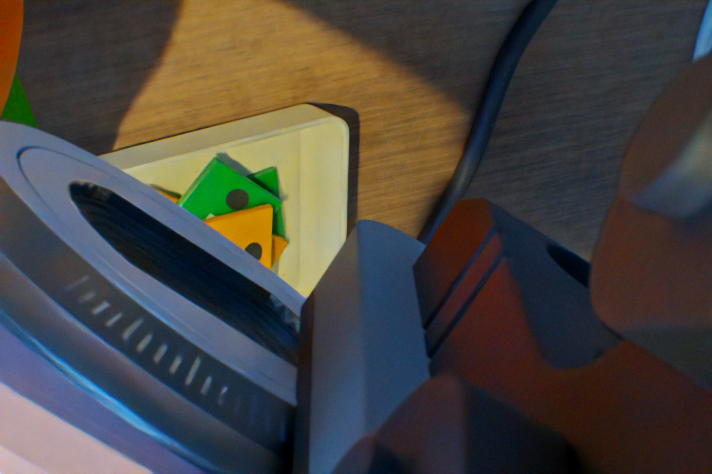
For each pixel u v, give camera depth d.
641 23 0.397
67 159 0.099
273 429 0.077
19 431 0.063
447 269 0.083
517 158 0.399
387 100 0.366
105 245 0.084
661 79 0.412
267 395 0.078
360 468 0.052
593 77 0.398
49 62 0.313
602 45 0.394
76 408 0.067
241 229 0.350
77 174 0.096
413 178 0.384
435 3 0.357
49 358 0.070
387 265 0.088
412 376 0.073
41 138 0.099
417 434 0.054
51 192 0.087
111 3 0.313
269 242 0.356
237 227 0.349
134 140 0.334
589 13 0.385
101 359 0.072
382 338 0.076
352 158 0.370
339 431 0.068
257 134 0.334
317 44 0.346
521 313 0.067
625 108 0.411
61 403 0.066
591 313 0.075
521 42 0.371
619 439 0.050
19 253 0.076
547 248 0.084
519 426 0.052
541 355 0.062
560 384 0.058
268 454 0.075
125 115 0.330
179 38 0.326
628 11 0.392
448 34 0.365
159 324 0.076
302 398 0.079
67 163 0.097
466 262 0.080
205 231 0.109
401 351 0.076
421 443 0.053
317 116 0.342
